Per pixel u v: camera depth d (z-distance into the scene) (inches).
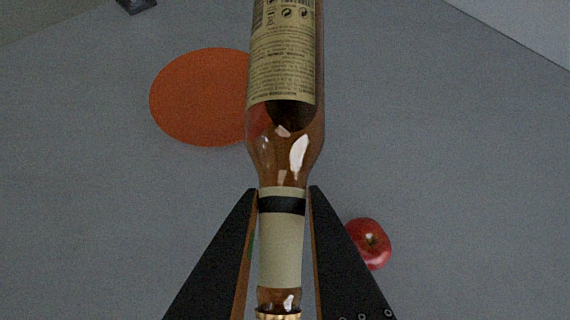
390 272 14.64
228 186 16.28
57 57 19.99
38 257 13.93
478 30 24.38
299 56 6.46
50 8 40.39
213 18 22.95
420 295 14.22
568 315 14.22
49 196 15.37
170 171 16.49
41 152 16.54
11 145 16.62
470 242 15.65
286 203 5.98
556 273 15.15
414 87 20.80
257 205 6.41
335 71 21.05
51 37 20.85
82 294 13.31
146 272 13.92
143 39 21.35
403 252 15.16
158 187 15.99
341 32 23.14
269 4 6.95
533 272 15.10
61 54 20.14
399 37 23.30
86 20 21.91
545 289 14.73
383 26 23.83
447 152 18.32
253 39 7.07
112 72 19.67
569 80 22.19
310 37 6.74
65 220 14.83
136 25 22.00
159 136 17.53
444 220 16.15
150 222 15.06
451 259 15.15
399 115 19.50
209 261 4.72
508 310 14.15
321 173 17.05
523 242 15.84
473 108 20.22
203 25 22.49
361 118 19.17
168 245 14.57
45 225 14.65
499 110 20.28
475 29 24.42
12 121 17.37
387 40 23.04
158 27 22.05
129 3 22.44
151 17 22.54
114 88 19.04
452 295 14.31
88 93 18.71
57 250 14.13
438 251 15.30
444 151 18.35
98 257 14.10
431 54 22.59
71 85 18.93
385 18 24.34
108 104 18.40
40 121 17.50
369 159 17.71
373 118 19.23
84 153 16.68
